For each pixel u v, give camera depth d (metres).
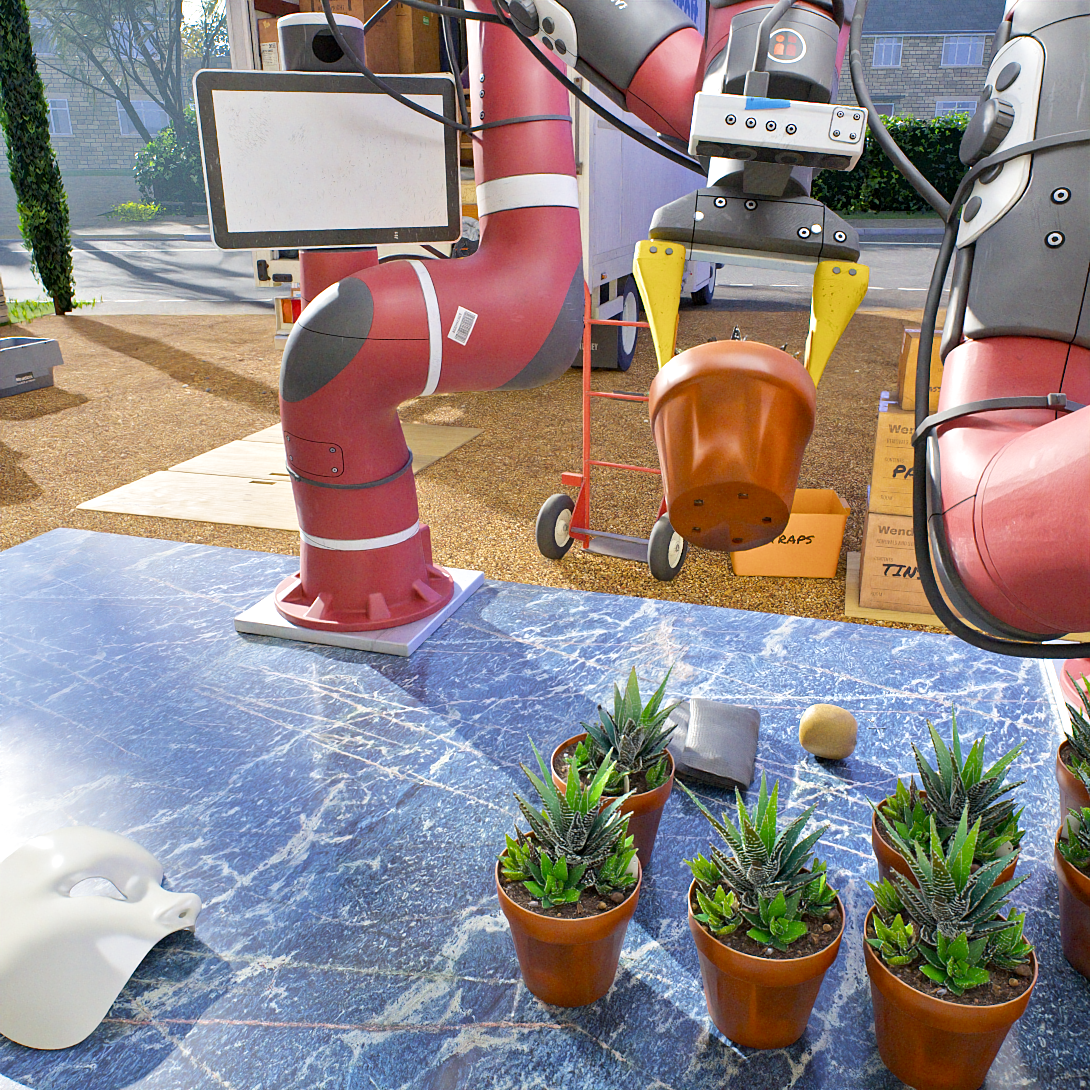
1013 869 0.616
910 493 3.149
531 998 0.618
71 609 1.184
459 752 0.883
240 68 5.922
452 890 0.712
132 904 0.662
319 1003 0.616
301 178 0.982
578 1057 0.577
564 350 1.034
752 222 0.576
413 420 5.982
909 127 18.337
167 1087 0.560
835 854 0.746
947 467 0.434
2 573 1.294
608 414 6.068
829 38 0.559
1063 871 0.619
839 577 3.606
